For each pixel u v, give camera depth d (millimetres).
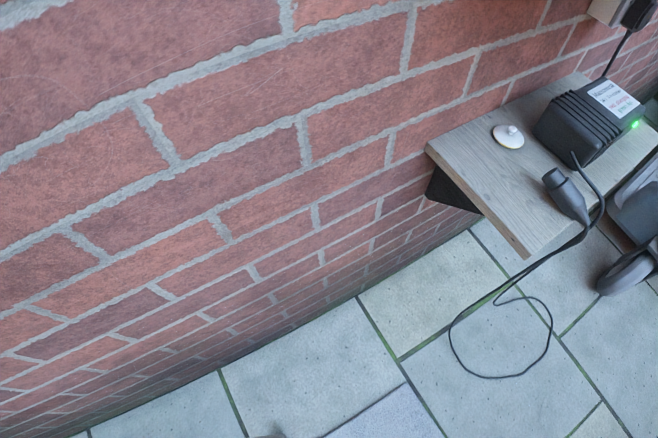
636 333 790
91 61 154
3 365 311
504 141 409
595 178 381
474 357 810
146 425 733
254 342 782
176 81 192
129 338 428
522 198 369
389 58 272
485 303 891
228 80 212
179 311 442
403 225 652
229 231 353
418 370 802
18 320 270
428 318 878
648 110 1342
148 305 384
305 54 227
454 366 801
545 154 406
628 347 772
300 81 245
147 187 245
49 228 217
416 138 405
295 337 866
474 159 405
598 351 779
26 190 184
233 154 268
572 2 340
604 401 703
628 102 375
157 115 203
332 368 817
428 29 267
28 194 187
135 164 222
